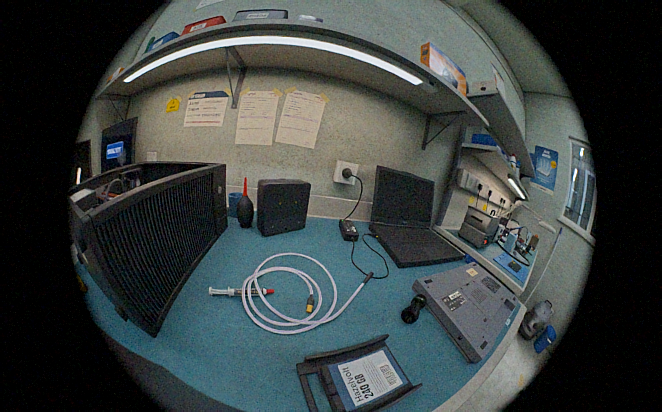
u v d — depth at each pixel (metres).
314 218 0.587
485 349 0.096
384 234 0.507
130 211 0.079
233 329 0.148
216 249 0.294
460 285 0.270
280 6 0.257
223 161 0.492
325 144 0.554
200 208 0.246
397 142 0.602
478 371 0.074
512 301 0.175
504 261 0.421
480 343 0.112
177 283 0.158
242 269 0.268
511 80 0.513
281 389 0.089
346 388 0.097
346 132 0.551
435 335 0.177
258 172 0.540
